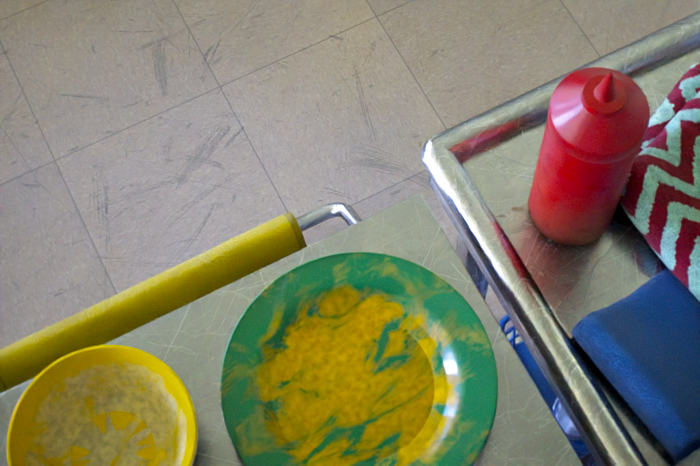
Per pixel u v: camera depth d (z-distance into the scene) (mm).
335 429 1113
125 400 1125
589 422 1132
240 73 2332
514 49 2346
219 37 2366
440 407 1117
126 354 1099
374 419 1116
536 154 1265
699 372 1151
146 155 2261
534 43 2351
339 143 2266
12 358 1202
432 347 1141
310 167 2246
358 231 1210
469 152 1258
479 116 1266
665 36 1300
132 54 2352
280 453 1090
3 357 1201
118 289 2151
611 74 1029
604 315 1160
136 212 2212
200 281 1241
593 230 1197
